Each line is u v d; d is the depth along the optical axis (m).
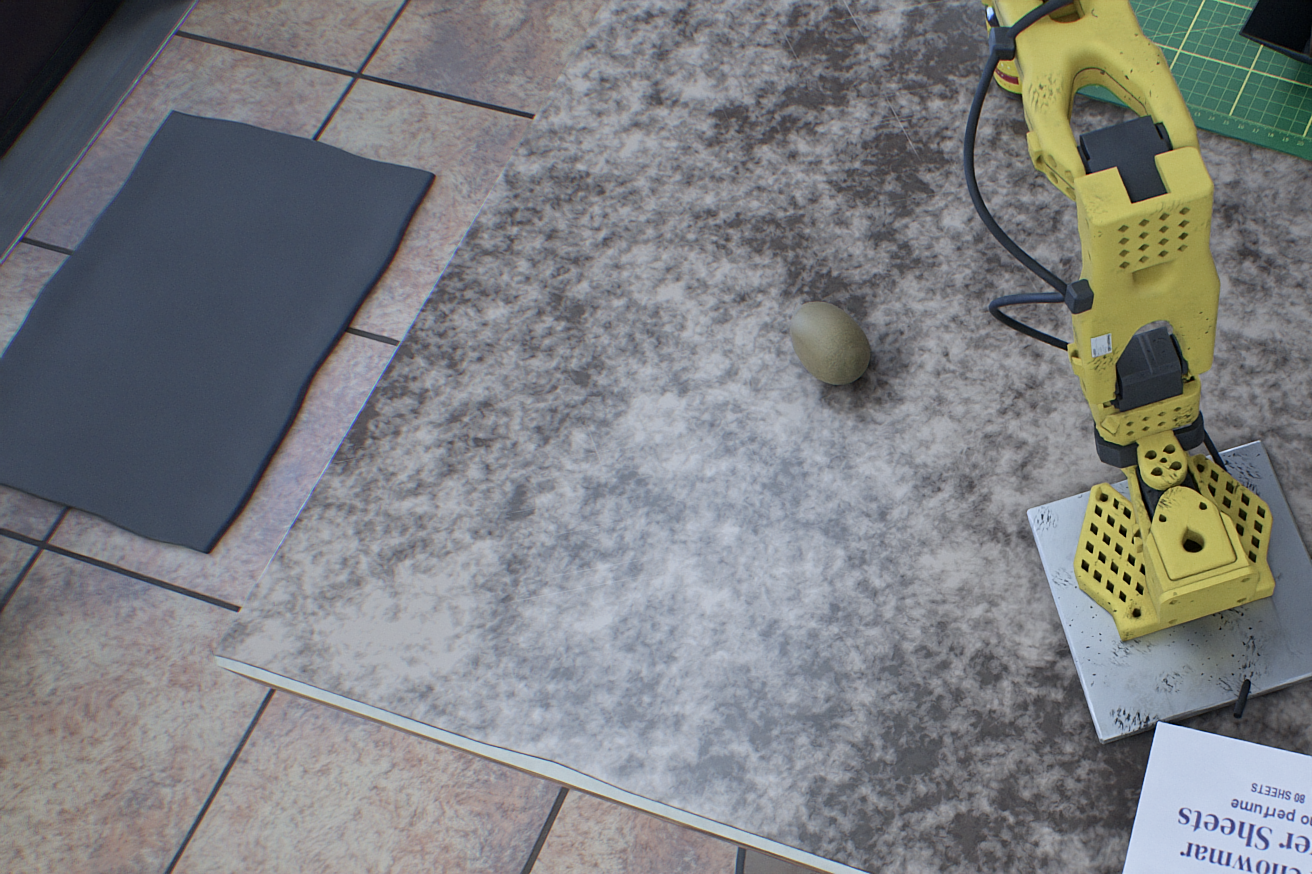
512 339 0.782
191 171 2.023
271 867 1.585
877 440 0.739
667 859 1.558
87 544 1.780
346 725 1.652
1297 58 0.800
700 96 0.848
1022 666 0.681
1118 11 0.519
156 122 2.076
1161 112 0.499
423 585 0.721
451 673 0.699
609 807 1.588
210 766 1.642
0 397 1.875
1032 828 0.647
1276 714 0.662
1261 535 0.671
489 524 0.734
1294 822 0.571
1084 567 0.682
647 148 0.834
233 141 2.038
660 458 0.743
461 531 0.733
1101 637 0.673
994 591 0.698
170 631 1.720
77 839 1.615
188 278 1.941
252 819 1.611
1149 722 0.653
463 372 0.775
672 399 0.758
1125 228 0.481
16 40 2.035
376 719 0.706
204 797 1.626
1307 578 0.678
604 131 0.842
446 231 1.953
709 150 0.830
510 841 1.579
